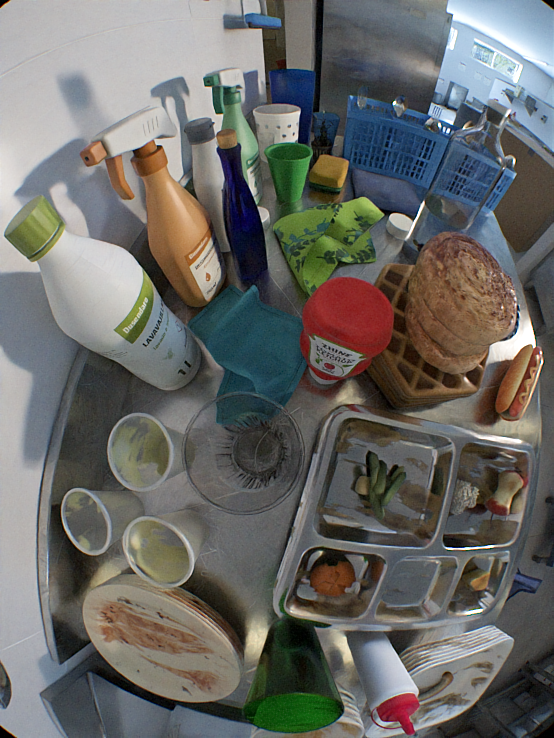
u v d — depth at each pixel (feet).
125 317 0.550
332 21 1.576
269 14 4.955
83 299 0.447
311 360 0.838
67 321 0.463
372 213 1.332
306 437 0.973
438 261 0.583
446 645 0.469
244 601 0.756
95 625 0.537
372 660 0.447
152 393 1.052
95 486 0.865
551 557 2.001
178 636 0.586
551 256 3.242
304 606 0.656
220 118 1.159
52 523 0.589
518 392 0.832
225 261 1.262
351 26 1.604
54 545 0.574
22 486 0.528
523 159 3.020
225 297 1.182
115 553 0.816
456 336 0.603
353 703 0.355
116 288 0.495
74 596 0.600
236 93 0.726
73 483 0.729
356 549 0.683
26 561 0.456
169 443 0.680
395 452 0.871
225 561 0.820
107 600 0.598
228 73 0.599
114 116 0.508
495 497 0.691
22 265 0.460
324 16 1.484
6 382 0.481
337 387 1.030
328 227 1.278
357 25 1.545
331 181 1.356
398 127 1.100
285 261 1.244
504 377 0.953
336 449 0.871
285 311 1.149
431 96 2.636
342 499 0.829
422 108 2.990
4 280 0.411
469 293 0.541
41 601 0.435
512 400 0.824
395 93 2.897
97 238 0.734
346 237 1.257
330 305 0.583
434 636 0.599
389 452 0.872
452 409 0.972
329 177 1.336
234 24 0.611
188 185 1.077
